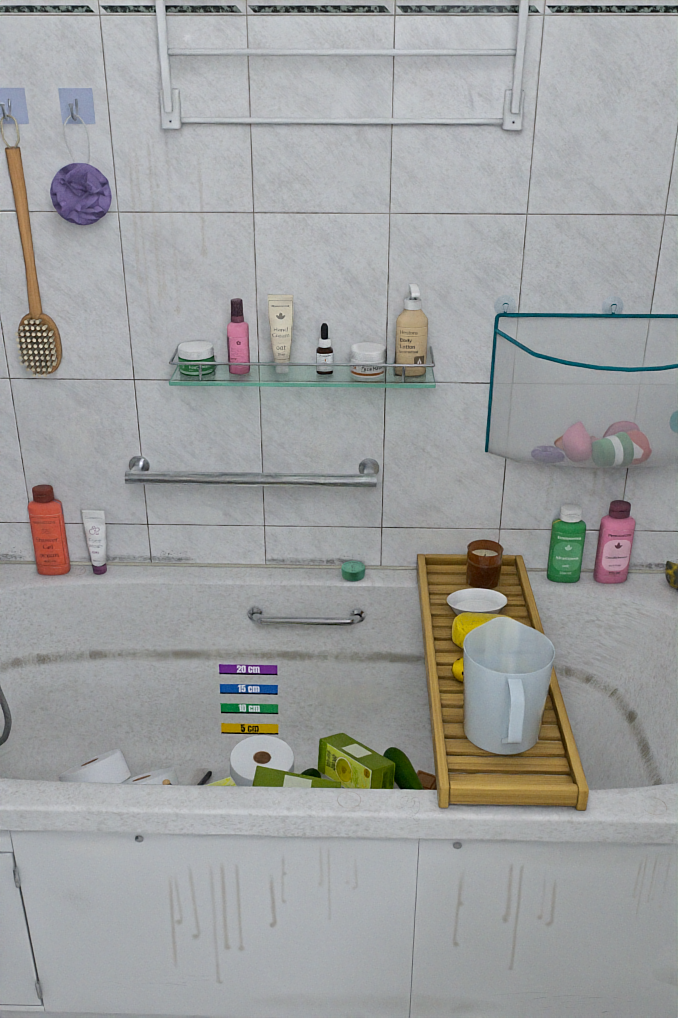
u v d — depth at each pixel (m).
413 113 1.774
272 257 1.896
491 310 1.930
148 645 2.204
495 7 1.694
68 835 1.582
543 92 1.752
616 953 1.668
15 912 1.662
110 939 1.687
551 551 2.112
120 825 1.553
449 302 1.926
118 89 1.770
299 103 1.772
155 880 1.621
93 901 1.647
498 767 1.582
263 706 2.255
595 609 2.109
